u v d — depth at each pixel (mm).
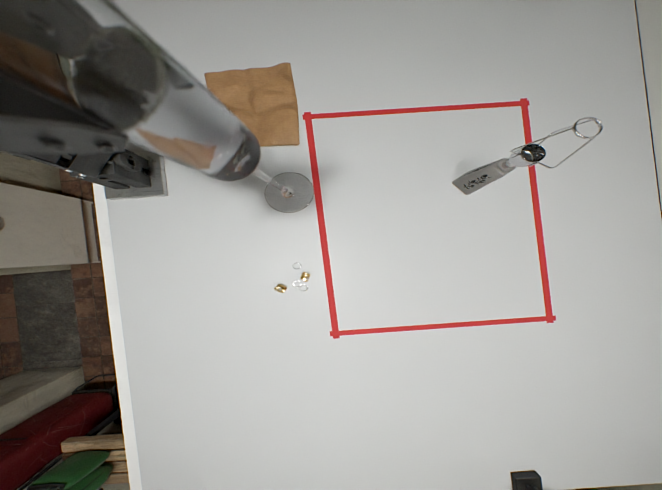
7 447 779
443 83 382
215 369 381
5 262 851
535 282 381
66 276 1223
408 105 382
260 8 382
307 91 382
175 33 382
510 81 382
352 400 381
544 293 381
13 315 1222
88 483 709
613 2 382
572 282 381
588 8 382
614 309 381
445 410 381
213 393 381
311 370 381
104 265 385
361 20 382
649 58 374
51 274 1223
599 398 381
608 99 382
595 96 382
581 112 382
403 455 381
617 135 381
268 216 382
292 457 381
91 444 801
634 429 381
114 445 801
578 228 381
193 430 381
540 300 381
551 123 381
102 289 1222
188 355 381
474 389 381
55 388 1094
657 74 367
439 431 381
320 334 381
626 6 382
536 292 381
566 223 381
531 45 382
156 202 382
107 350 1221
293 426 381
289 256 381
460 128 382
